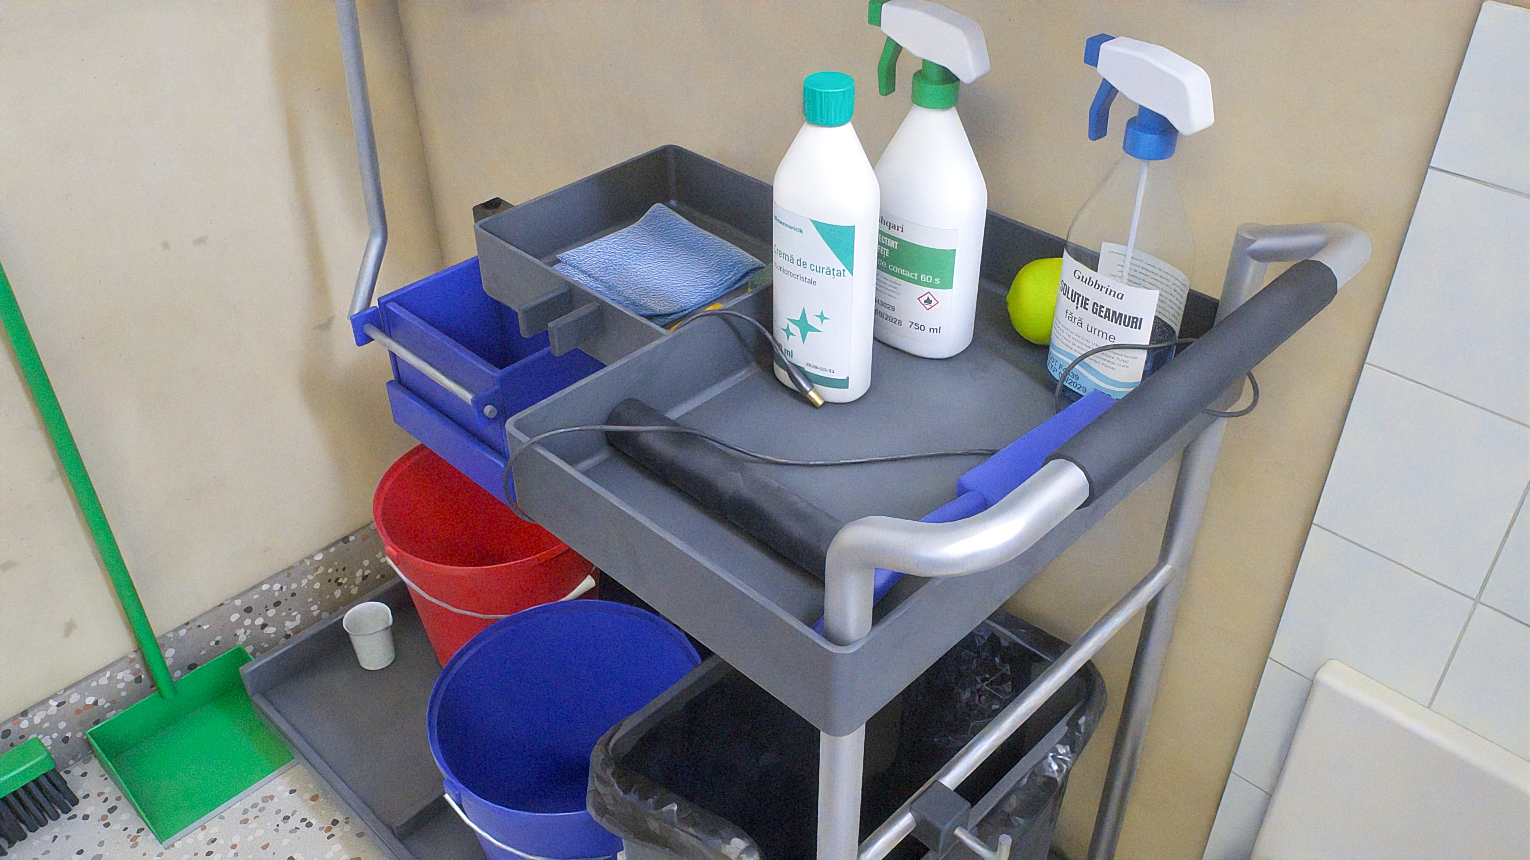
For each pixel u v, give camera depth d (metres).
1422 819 1.015
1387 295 0.880
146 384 1.610
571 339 1.042
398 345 1.424
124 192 1.490
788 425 0.914
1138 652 1.098
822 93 0.808
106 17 1.397
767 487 0.801
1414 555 0.952
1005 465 0.778
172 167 1.519
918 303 0.953
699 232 1.229
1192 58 0.913
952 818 0.827
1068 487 0.600
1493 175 0.798
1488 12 0.761
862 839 1.420
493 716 1.413
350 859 1.634
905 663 0.704
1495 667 0.946
